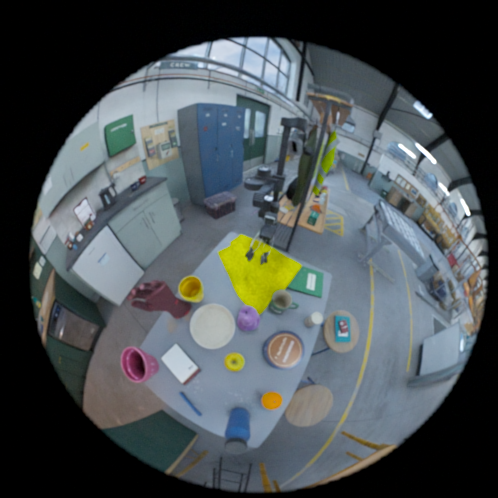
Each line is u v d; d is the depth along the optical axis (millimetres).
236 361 401
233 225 1992
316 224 1366
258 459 337
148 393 643
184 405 298
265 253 515
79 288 710
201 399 331
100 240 684
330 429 544
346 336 751
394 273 1741
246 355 462
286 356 410
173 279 1405
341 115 620
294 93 2535
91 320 670
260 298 603
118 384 550
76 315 455
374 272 1705
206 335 488
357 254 1885
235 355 411
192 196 2156
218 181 2105
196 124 1052
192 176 1796
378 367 908
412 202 3274
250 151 3187
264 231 579
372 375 864
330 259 1762
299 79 1839
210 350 458
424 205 3109
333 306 1369
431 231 3305
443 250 2993
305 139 400
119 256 952
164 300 388
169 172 1529
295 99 2901
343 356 1043
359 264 1765
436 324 1052
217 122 1260
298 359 404
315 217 1270
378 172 3910
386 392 668
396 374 781
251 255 529
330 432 516
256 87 1372
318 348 1105
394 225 1173
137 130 647
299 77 1726
